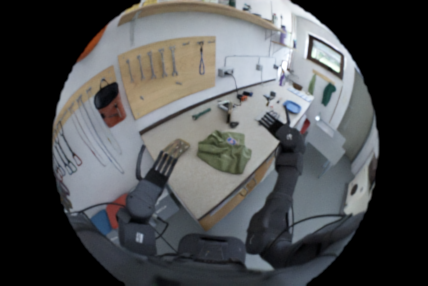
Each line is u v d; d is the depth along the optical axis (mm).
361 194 621
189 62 673
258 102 1033
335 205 1126
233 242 766
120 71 421
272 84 1417
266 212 325
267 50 1079
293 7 449
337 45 560
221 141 672
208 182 551
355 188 889
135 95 572
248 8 442
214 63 798
